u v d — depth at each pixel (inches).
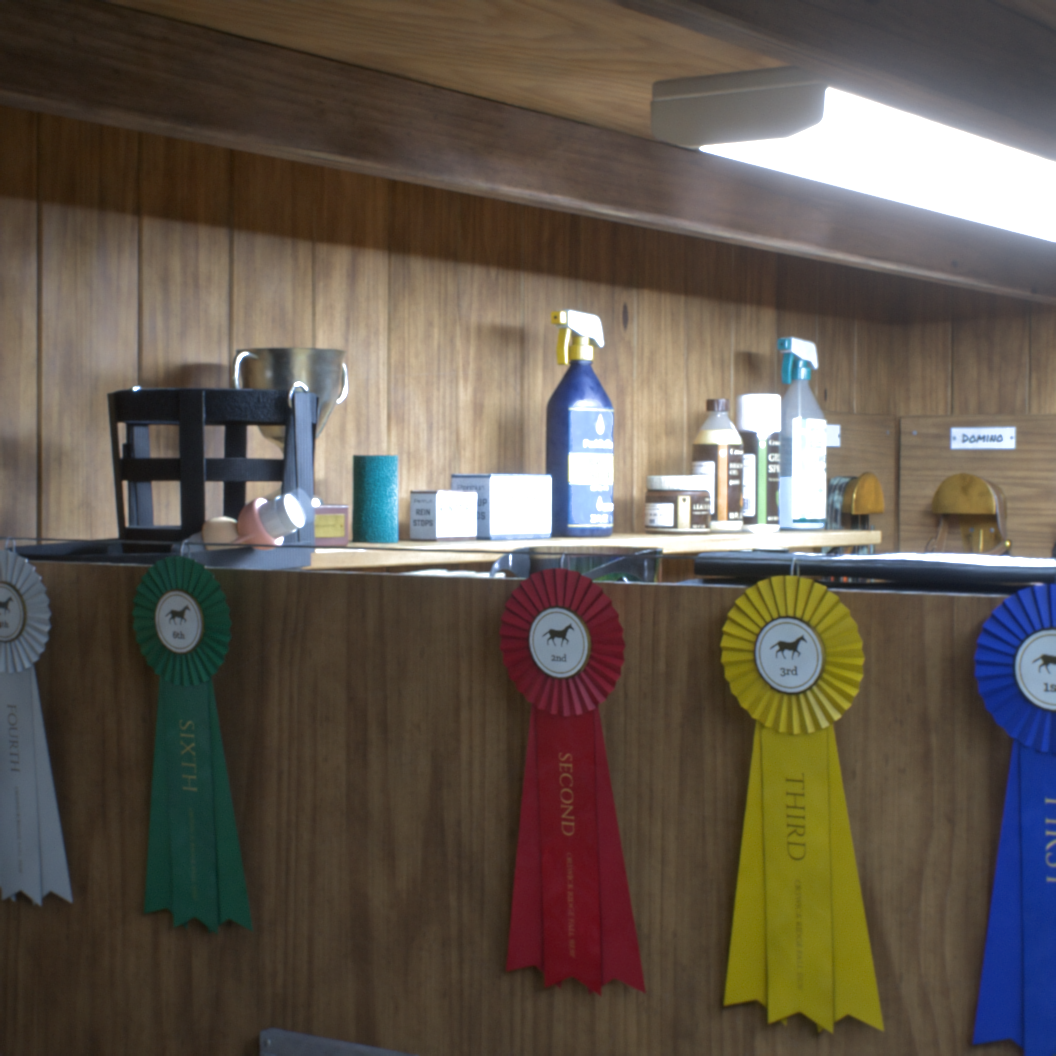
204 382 95.00
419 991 65.50
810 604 56.51
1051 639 52.86
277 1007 68.63
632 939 60.62
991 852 55.32
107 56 69.30
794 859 57.52
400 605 65.72
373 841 66.41
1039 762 53.48
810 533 125.06
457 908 64.68
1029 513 145.36
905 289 151.07
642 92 84.85
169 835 70.21
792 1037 58.53
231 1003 69.70
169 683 69.57
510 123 87.54
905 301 151.08
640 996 61.18
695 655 60.05
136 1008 72.03
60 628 73.78
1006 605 53.54
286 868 68.35
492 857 63.94
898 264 117.39
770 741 57.61
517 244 114.33
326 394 92.48
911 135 84.84
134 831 71.98
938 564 54.81
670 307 127.16
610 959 61.08
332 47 76.44
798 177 108.06
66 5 67.84
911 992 56.59
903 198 96.10
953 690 55.84
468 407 111.00
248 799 69.19
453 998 64.80
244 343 97.09
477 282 111.47
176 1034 71.05
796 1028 58.46
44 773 73.16
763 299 136.42
